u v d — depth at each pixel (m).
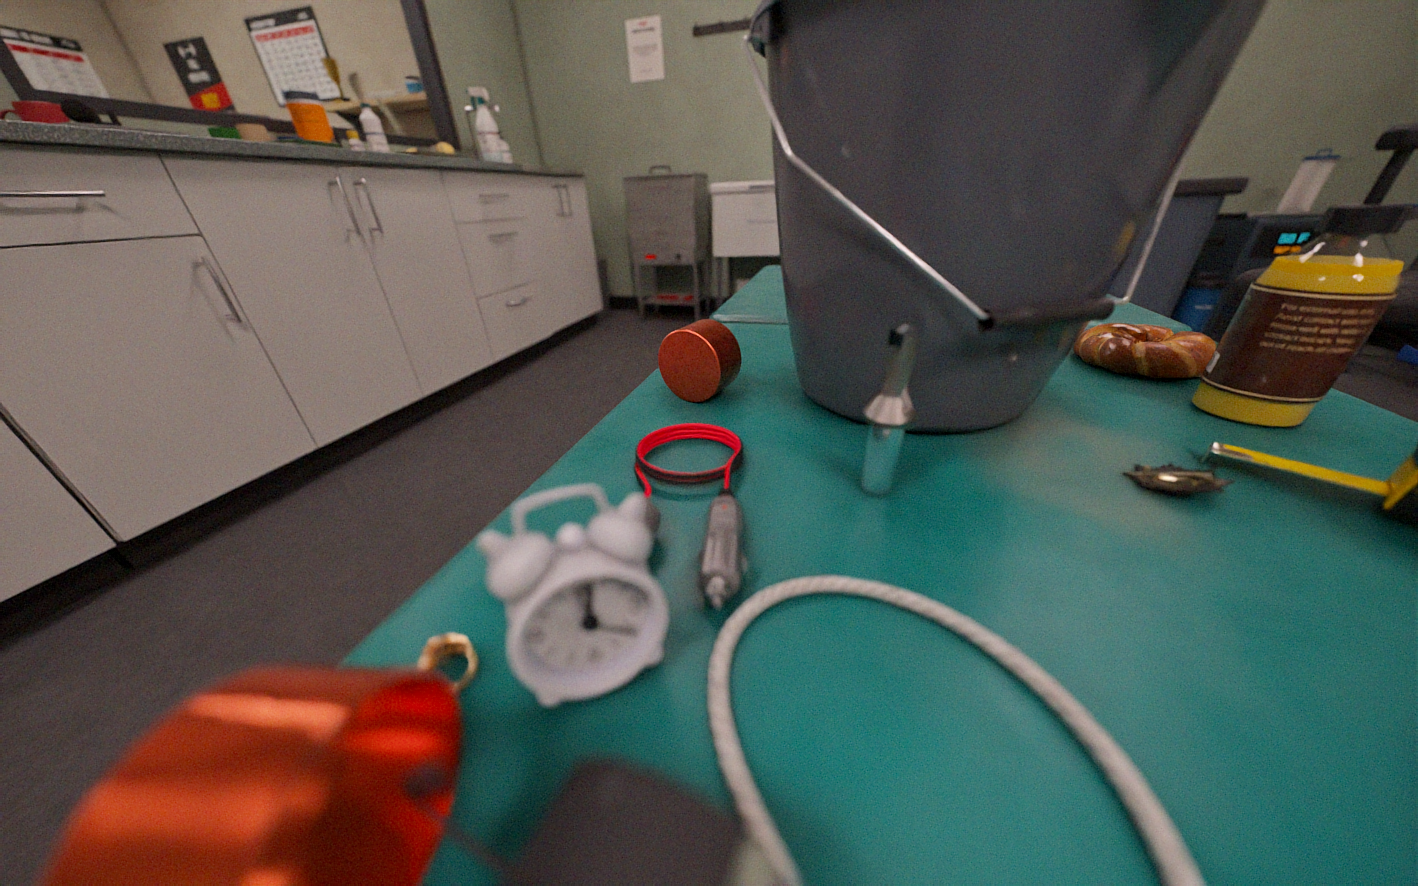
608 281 3.420
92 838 0.089
